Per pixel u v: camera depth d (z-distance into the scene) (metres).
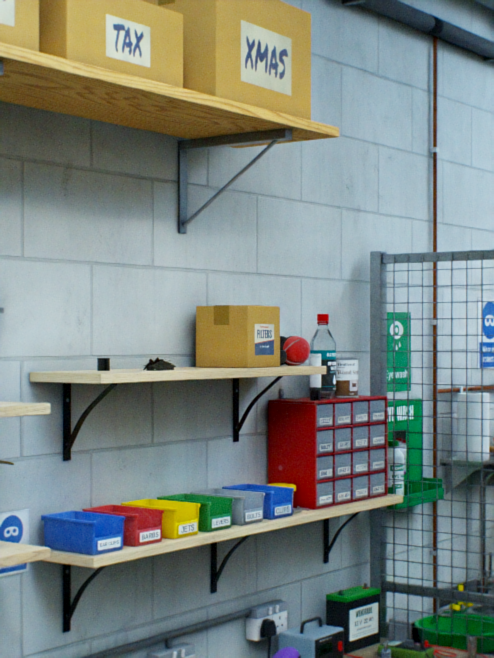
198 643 3.348
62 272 2.941
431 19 4.263
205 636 3.372
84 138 3.001
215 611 3.407
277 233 3.646
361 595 3.754
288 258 3.691
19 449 2.830
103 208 3.054
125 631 3.115
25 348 2.845
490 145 4.783
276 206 3.642
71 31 2.476
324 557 3.836
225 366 3.225
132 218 3.139
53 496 2.916
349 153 3.965
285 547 3.676
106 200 3.062
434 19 4.283
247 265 3.528
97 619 3.034
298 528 3.731
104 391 2.864
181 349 3.292
